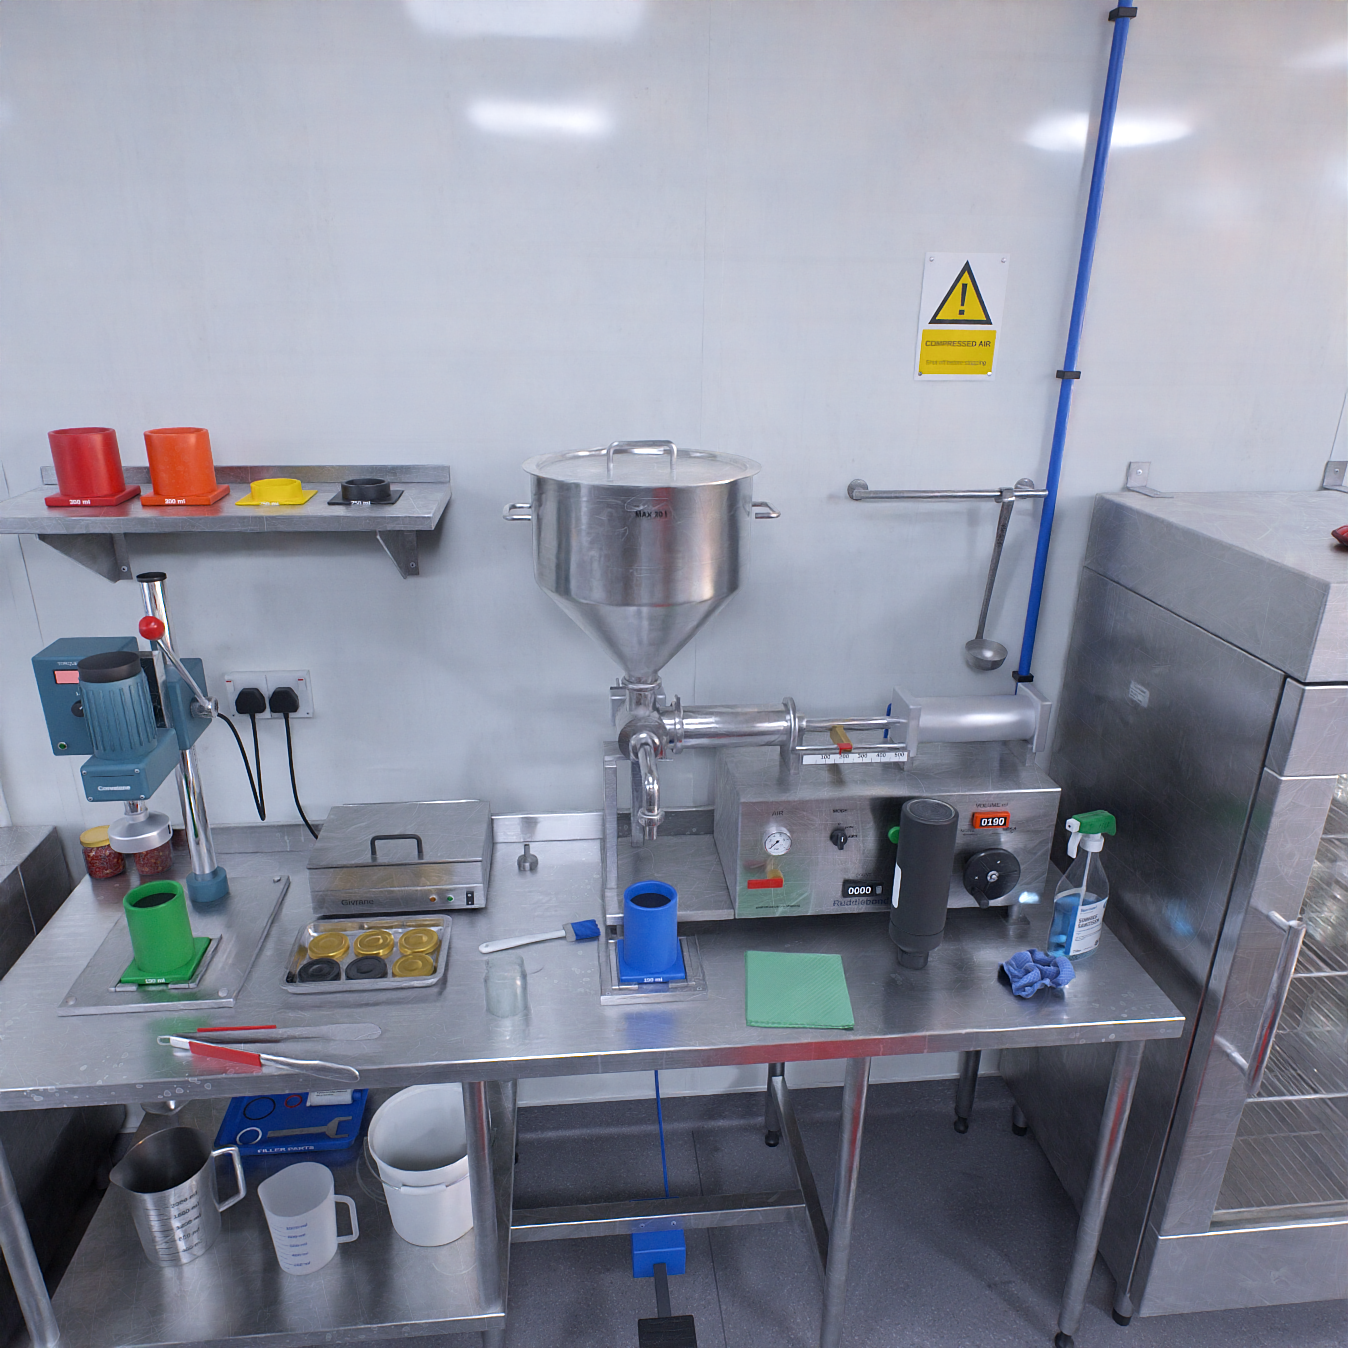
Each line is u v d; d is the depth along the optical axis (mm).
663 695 1789
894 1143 2352
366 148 1591
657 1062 1498
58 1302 1706
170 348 1669
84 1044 1486
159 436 1534
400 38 1542
